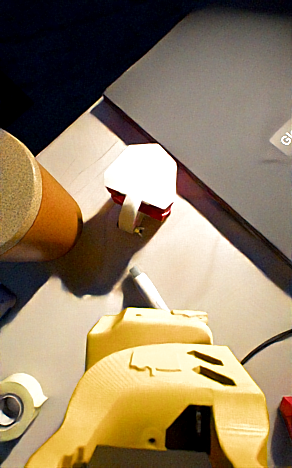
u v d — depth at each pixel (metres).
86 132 0.294
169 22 1.150
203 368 0.087
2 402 0.245
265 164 0.268
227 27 0.295
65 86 1.106
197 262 0.271
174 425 0.074
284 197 0.262
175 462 0.053
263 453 0.064
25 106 1.086
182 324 0.114
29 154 0.154
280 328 0.260
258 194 0.263
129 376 0.078
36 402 0.238
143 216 0.276
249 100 0.280
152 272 0.270
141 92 0.283
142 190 0.220
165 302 0.265
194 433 0.074
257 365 0.255
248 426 0.066
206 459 0.056
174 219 0.278
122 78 0.286
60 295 0.267
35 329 0.262
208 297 0.265
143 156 0.225
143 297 0.253
